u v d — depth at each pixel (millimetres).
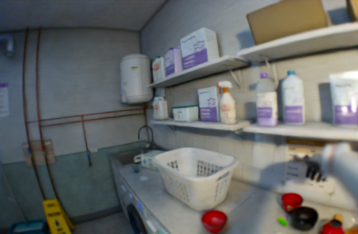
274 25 509
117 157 1937
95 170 1843
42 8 1031
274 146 786
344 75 378
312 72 568
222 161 926
